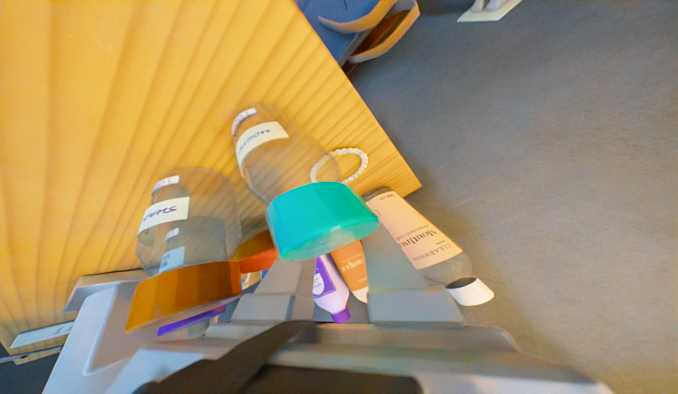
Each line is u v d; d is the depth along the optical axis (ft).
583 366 0.610
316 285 0.855
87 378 0.440
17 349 0.892
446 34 1.329
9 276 0.418
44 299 0.568
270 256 0.864
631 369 0.558
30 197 0.281
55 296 0.578
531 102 0.899
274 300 0.198
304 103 0.317
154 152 0.293
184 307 0.177
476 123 1.032
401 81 1.480
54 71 0.182
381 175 0.711
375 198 0.741
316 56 0.260
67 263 0.456
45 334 0.819
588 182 0.714
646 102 0.679
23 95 0.189
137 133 0.259
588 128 0.753
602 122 0.734
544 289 0.709
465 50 1.199
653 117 0.660
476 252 0.873
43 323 0.731
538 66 0.922
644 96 0.685
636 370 0.553
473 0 1.265
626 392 0.553
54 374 0.450
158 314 0.169
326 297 0.800
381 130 0.466
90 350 0.476
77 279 0.539
